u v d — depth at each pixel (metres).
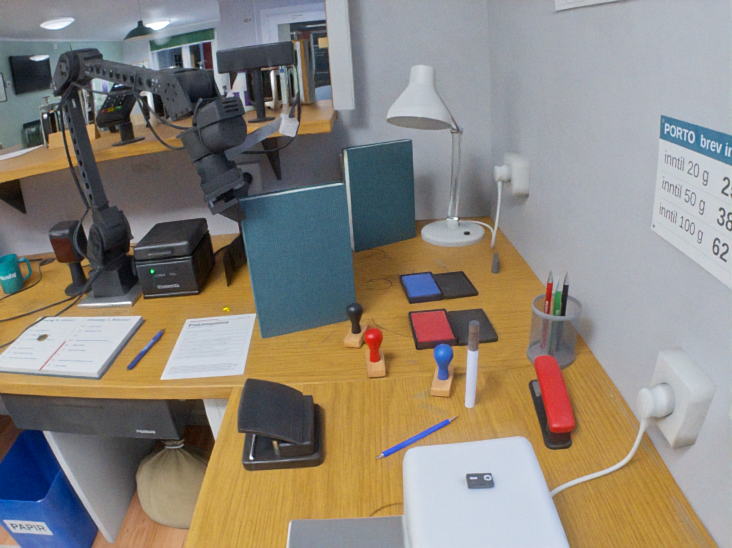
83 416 0.816
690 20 0.410
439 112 0.946
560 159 0.867
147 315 1.007
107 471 1.287
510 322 0.891
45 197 1.391
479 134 1.353
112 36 7.776
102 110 1.017
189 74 0.706
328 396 0.734
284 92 2.777
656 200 0.546
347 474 0.586
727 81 0.375
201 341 0.897
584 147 0.754
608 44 0.607
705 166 0.433
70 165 0.975
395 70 1.277
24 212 1.394
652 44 0.494
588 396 0.677
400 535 0.446
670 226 0.519
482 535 0.327
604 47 0.621
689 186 0.469
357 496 0.552
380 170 1.201
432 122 1.057
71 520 1.126
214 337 0.909
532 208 1.061
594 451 0.574
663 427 0.491
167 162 1.366
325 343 0.871
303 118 1.123
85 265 1.305
